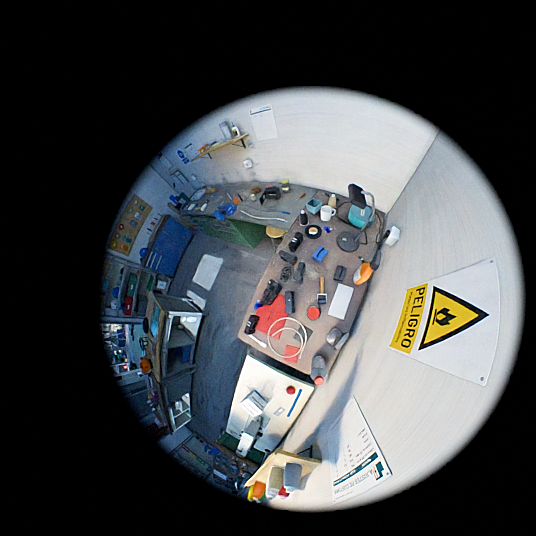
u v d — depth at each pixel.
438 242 0.210
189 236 1.742
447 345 0.126
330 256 0.748
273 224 0.796
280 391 0.754
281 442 0.667
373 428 0.168
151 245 0.949
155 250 1.074
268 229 1.292
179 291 1.721
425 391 0.124
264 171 0.762
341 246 0.739
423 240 0.283
